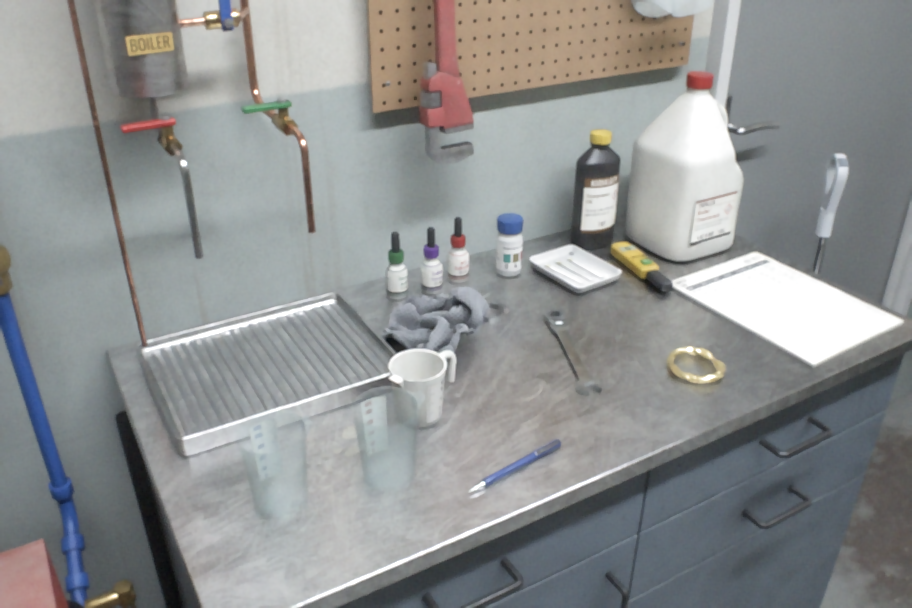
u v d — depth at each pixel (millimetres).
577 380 1065
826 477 1250
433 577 860
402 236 1313
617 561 1037
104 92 993
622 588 1013
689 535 1104
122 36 880
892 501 2124
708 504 1094
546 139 1376
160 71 909
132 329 1145
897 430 2388
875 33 1790
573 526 951
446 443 953
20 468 1147
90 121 999
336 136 1178
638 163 1371
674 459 1000
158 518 1306
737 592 1265
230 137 1099
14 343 979
